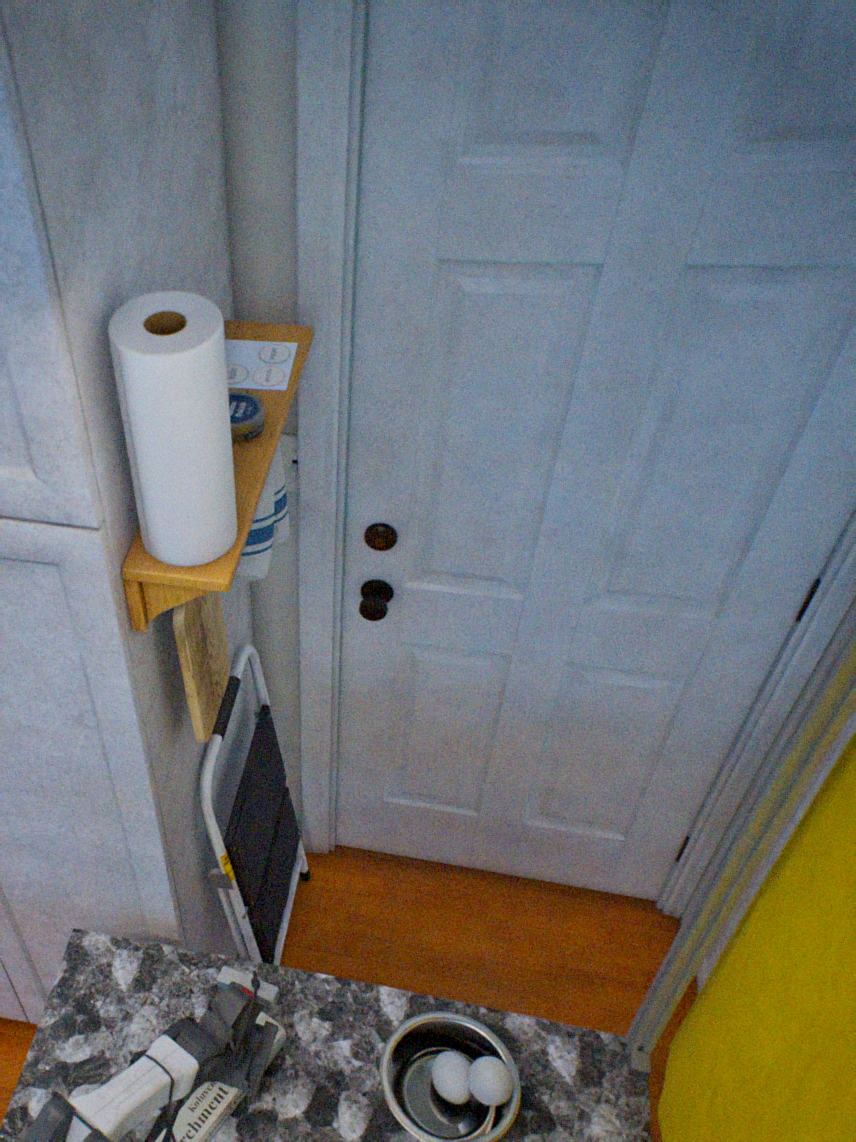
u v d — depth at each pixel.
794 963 1.178
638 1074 1.682
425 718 2.345
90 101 1.047
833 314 1.538
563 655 2.106
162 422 1.149
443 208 1.523
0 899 2.009
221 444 1.201
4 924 2.087
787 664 1.986
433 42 1.386
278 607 2.163
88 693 1.472
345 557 2.037
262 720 2.213
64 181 1.009
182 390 1.121
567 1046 1.724
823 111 1.367
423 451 1.830
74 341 1.076
